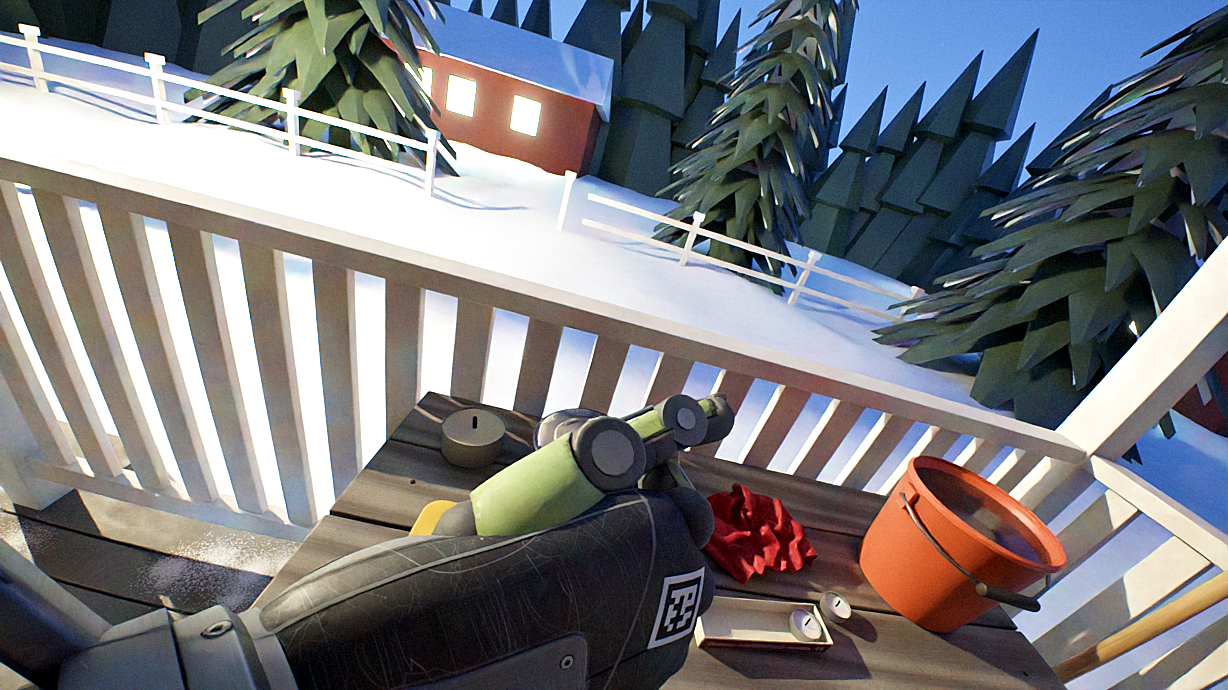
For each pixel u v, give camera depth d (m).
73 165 0.560
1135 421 0.769
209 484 0.880
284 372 0.729
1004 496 0.579
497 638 0.072
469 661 0.069
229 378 0.735
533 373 0.736
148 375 0.728
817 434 0.817
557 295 0.673
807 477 0.870
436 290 0.631
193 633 0.056
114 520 0.930
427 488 0.505
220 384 0.740
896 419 0.797
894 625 0.528
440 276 0.620
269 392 0.750
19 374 0.723
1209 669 0.585
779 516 0.602
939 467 0.620
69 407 0.764
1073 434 0.851
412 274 0.617
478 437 0.559
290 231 0.582
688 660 0.413
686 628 0.101
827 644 0.453
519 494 0.091
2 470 0.812
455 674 0.068
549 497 0.091
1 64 4.915
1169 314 0.733
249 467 0.845
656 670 0.097
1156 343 0.744
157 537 0.936
